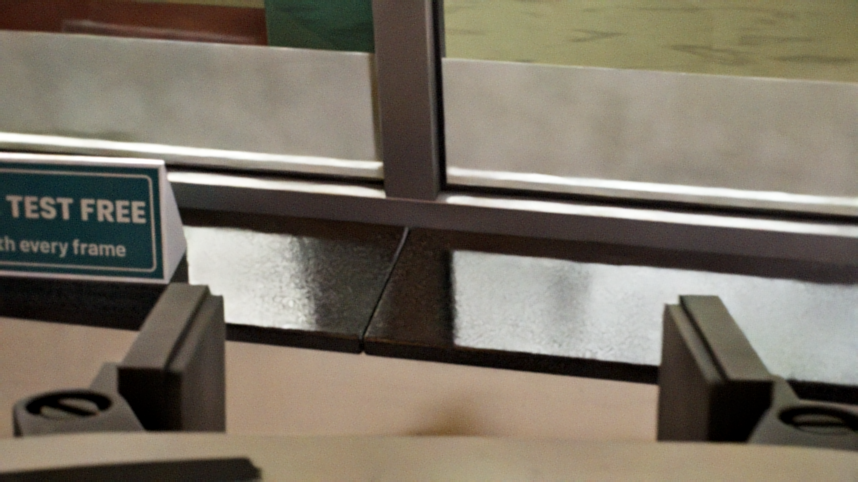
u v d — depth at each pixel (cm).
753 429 17.8
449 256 133.0
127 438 14.3
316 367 128.9
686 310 20.8
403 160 134.2
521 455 13.7
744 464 13.7
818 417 17.4
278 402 131.9
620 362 119.7
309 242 135.7
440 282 129.7
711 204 132.6
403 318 125.6
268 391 131.5
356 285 129.9
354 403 130.1
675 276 129.1
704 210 132.6
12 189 130.8
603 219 132.9
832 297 125.7
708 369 18.4
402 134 132.8
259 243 135.9
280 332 125.2
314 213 139.2
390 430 130.8
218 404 21.0
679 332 20.0
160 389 17.7
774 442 16.4
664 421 21.1
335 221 138.5
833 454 14.3
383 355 124.1
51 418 16.9
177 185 140.9
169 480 12.7
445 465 13.2
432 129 132.1
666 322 21.1
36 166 129.9
